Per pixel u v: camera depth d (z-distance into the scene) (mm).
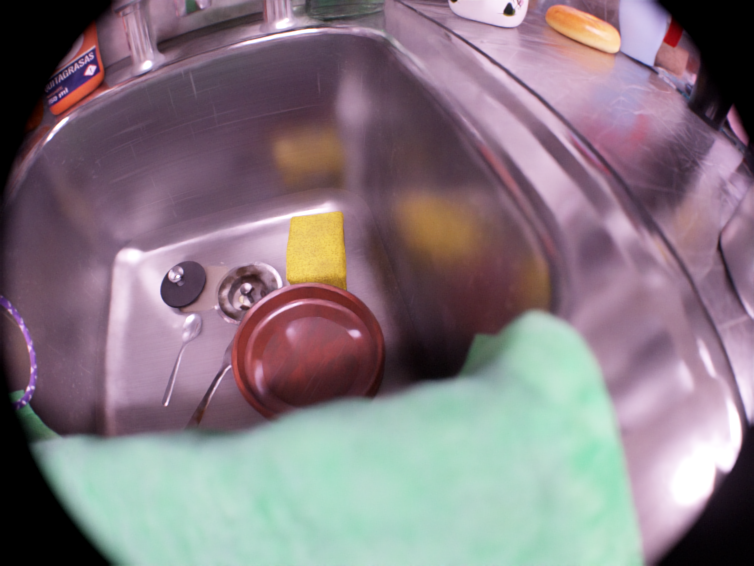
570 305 117
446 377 288
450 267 243
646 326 111
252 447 83
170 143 333
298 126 378
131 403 314
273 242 445
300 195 454
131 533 58
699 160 188
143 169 342
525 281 156
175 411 318
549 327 103
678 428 87
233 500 72
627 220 134
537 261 144
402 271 361
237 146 372
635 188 149
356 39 293
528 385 90
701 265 123
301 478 75
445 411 88
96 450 75
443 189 228
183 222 423
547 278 134
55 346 234
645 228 132
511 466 79
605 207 141
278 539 68
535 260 146
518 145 168
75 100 242
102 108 256
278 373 323
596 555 61
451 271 243
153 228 412
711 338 100
